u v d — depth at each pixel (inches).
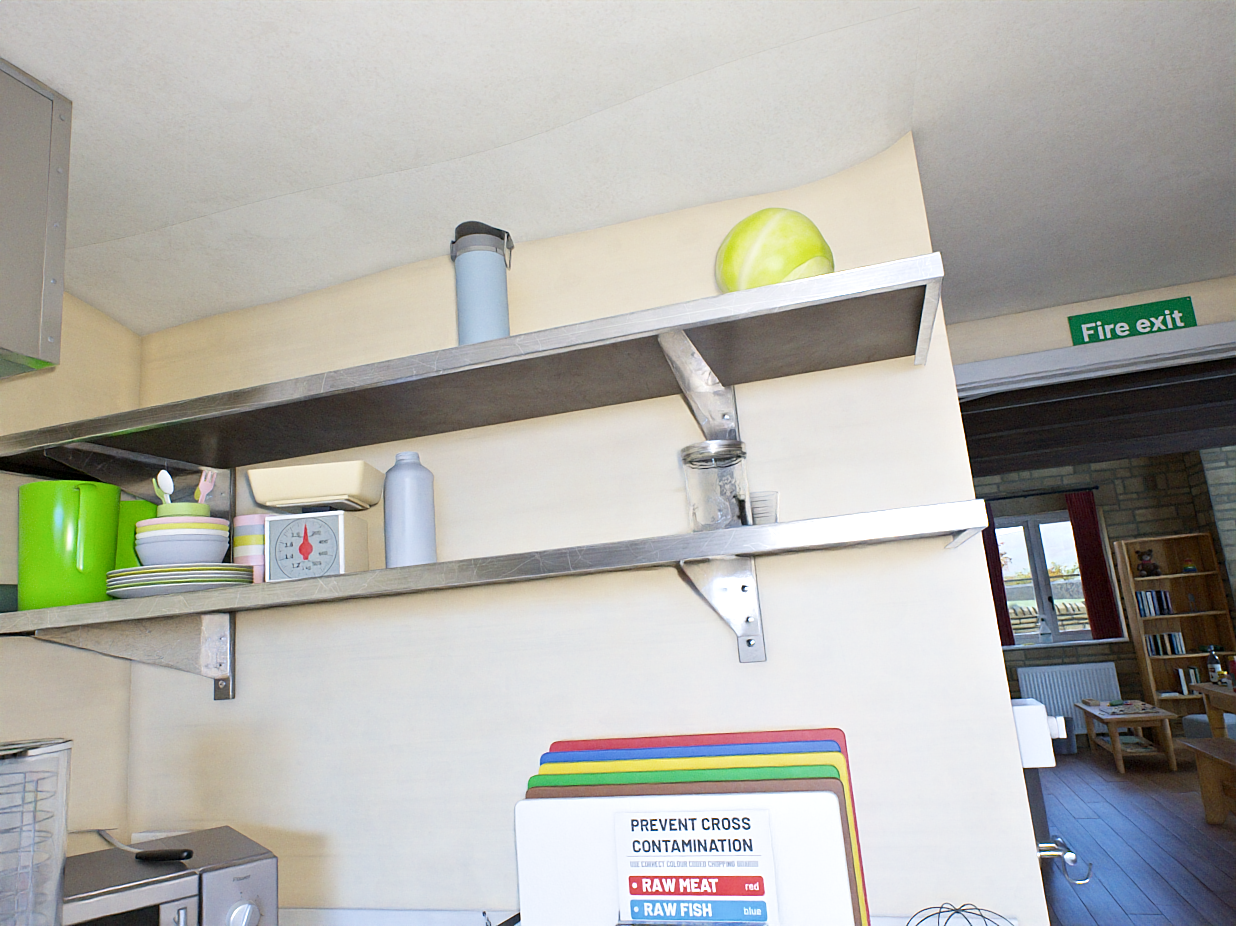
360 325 64.87
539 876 45.37
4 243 39.85
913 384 51.65
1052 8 44.05
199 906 45.97
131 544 59.25
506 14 41.07
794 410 53.60
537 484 58.15
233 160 51.15
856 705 49.58
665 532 54.83
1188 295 87.41
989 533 313.12
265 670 62.29
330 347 65.38
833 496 51.98
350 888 57.36
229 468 65.76
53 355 41.46
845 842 41.89
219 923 45.85
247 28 40.50
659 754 47.93
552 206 57.93
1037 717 46.97
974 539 49.14
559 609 56.15
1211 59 49.64
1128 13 44.96
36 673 58.62
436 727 57.41
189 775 62.77
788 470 53.08
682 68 46.26
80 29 39.64
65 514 52.76
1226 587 280.89
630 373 49.89
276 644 62.38
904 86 49.38
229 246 60.82
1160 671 292.21
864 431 52.07
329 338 65.55
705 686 52.41
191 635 61.27
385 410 53.20
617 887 44.03
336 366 64.91
